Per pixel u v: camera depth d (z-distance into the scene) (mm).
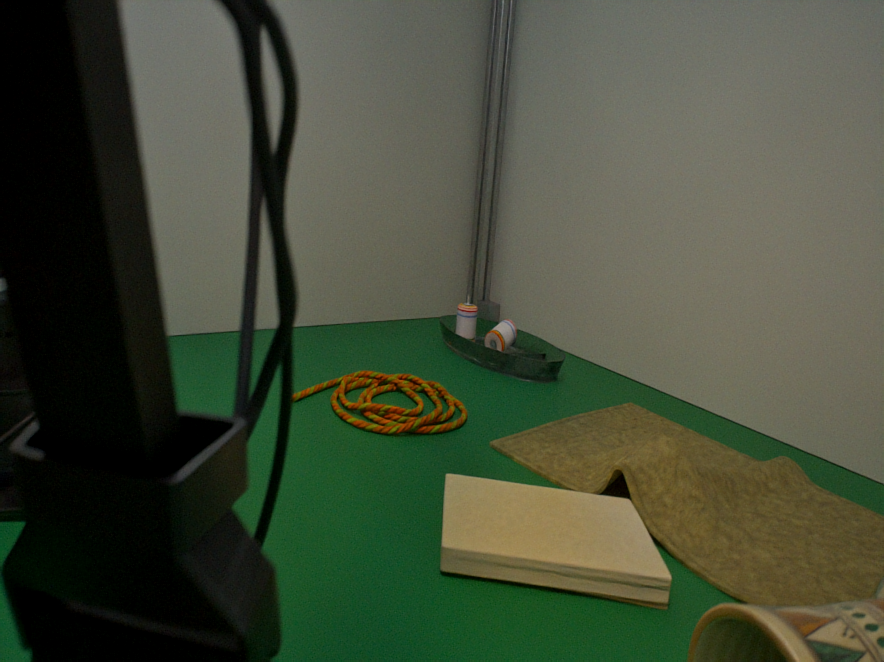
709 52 1098
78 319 198
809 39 974
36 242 190
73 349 203
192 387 935
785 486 852
